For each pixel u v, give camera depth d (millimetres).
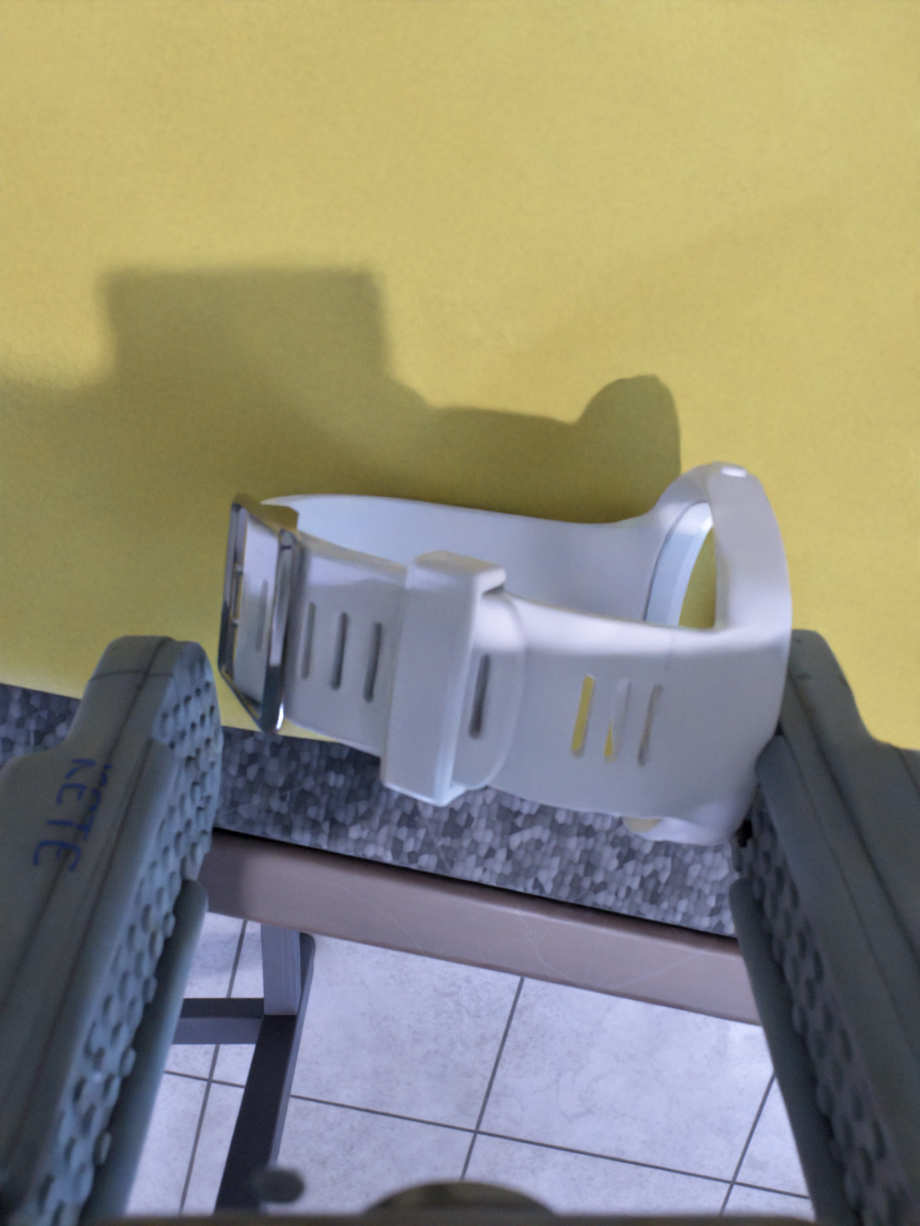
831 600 160
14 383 150
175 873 118
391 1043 1121
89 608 159
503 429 153
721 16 139
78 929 89
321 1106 1141
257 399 151
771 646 107
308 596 116
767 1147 1165
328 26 138
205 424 152
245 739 166
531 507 156
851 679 164
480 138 142
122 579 158
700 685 106
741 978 178
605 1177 1173
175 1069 1125
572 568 156
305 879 172
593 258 146
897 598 160
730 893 121
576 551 155
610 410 152
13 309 147
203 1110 1142
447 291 147
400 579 110
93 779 104
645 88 141
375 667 116
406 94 140
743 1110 1151
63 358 149
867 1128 86
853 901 90
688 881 174
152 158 142
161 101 140
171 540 156
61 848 96
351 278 147
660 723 107
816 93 141
